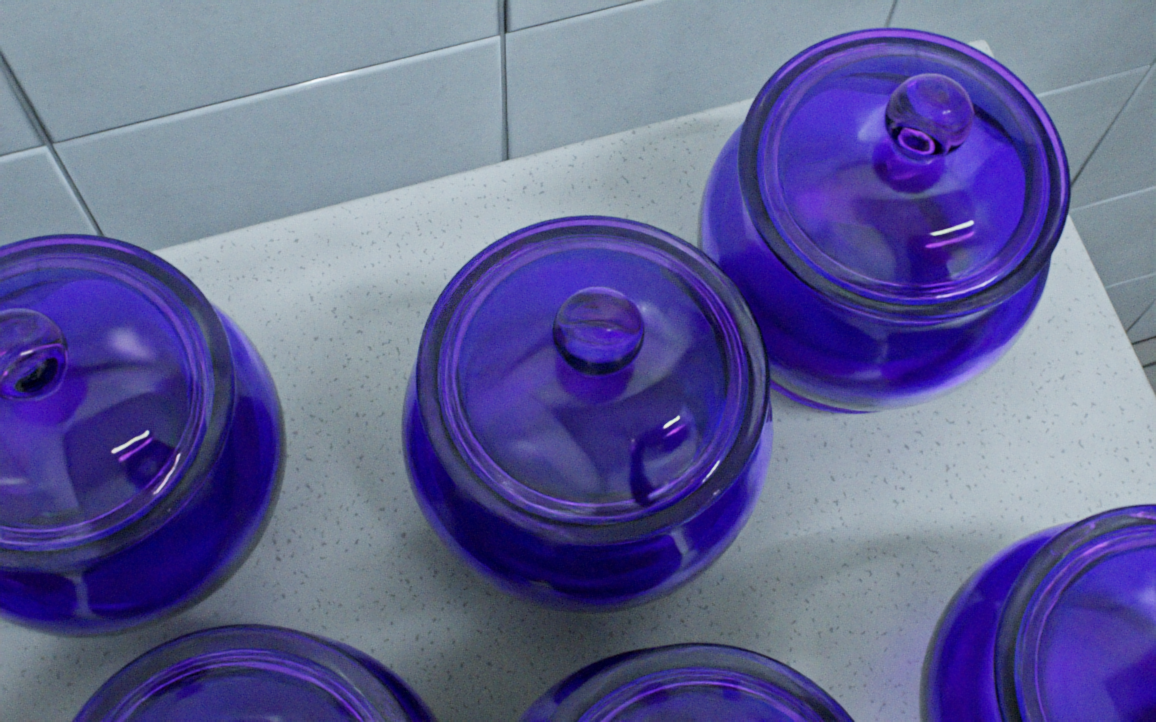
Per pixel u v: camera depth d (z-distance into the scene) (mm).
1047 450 595
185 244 617
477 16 681
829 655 563
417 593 567
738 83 808
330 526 575
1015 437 597
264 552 571
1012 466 592
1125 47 911
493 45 706
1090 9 853
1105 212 1164
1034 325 615
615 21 719
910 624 568
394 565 571
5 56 609
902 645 565
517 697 554
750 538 579
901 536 581
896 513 584
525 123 780
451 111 747
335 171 766
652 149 639
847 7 771
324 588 567
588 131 807
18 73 621
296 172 756
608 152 638
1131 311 1434
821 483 587
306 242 619
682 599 569
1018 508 586
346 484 582
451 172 803
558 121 788
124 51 628
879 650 564
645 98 793
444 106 741
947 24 819
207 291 609
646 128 643
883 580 574
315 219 623
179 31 627
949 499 587
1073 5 842
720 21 747
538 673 557
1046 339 613
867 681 560
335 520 576
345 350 602
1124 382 607
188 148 708
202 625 560
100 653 555
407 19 667
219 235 619
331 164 759
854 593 572
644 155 638
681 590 570
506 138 792
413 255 618
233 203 765
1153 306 1441
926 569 576
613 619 566
